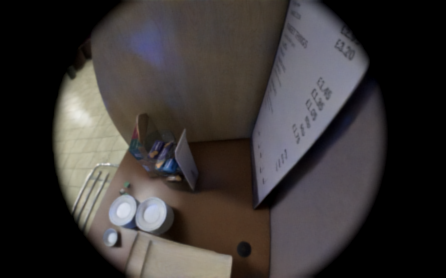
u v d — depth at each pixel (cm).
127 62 61.1
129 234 71.0
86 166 197.1
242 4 48.1
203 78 70.8
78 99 316.9
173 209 79.6
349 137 25.0
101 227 72.3
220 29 54.7
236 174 91.5
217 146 105.6
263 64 67.0
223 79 71.9
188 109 85.1
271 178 54.3
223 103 83.4
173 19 50.5
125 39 53.6
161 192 85.9
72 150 217.1
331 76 25.0
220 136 106.3
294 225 44.7
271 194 78.2
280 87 52.7
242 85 75.2
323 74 27.5
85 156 208.7
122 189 85.1
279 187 65.6
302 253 35.7
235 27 54.4
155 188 87.6
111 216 66.8
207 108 85.4
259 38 58.0
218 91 77.1
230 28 54.6
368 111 20.3
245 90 77.7
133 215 67.2
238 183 87.9
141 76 67.1
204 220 75.7
